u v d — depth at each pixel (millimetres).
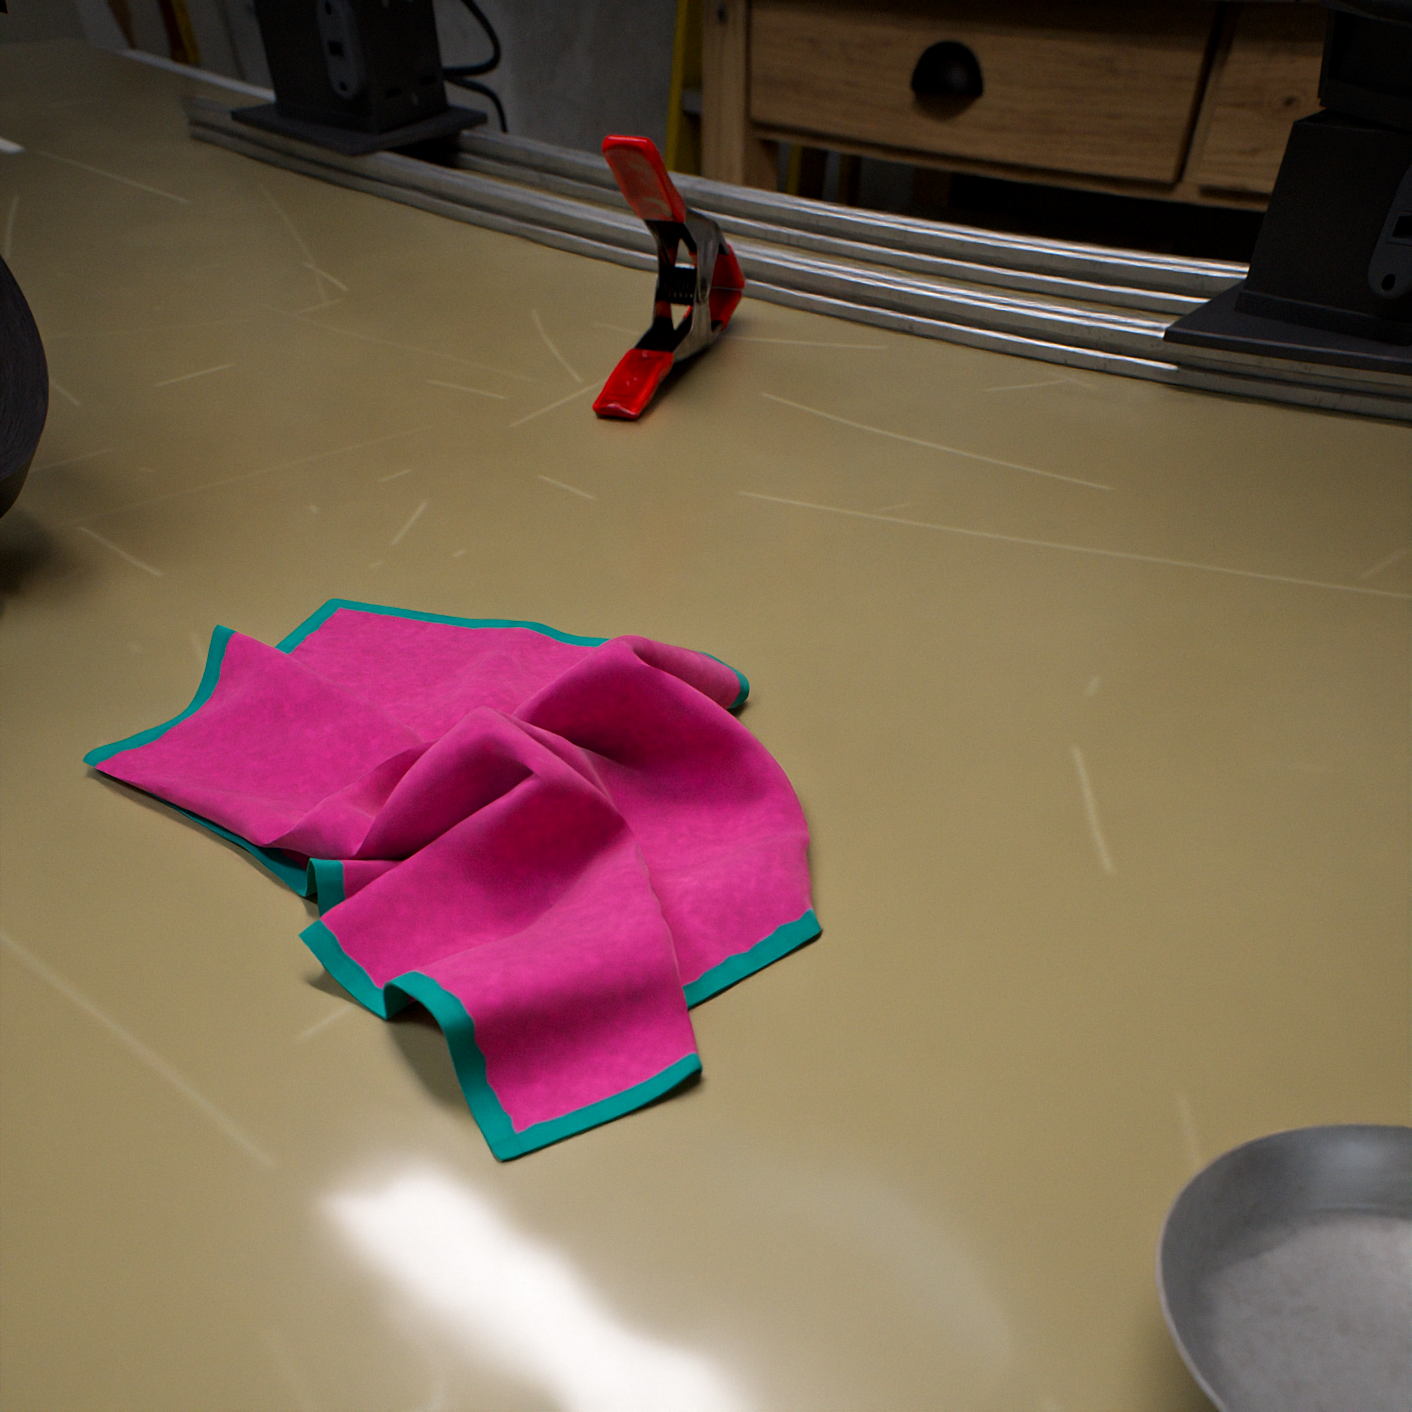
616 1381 282
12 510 616
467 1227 314
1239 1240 289
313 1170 328
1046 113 1518
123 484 639
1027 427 669
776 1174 323
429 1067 354
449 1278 303
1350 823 422
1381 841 414
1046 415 678
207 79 1249
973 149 1587
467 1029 332
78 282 846
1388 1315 277
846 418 689
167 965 388
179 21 2347
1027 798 440
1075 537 580
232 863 424
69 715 490
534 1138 332
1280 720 467
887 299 769
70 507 620
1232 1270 285
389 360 762
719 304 778
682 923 384
